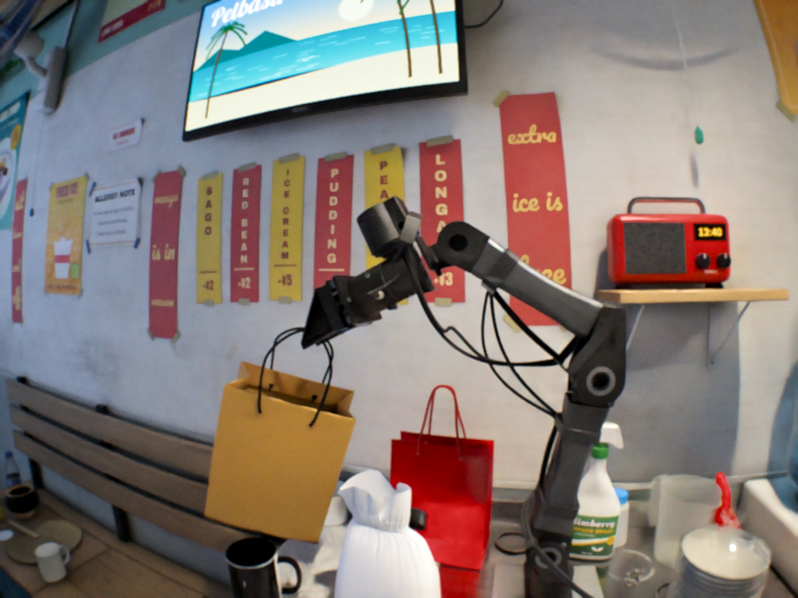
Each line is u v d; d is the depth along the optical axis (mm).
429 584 434
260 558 555
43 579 779
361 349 867
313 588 553
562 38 756
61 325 1199
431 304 827
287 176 924
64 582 798
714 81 664
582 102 747
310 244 905
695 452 668
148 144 1071
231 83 885
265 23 865
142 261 1062
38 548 813
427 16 753
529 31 775
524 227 778
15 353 1327
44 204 1255
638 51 710
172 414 1025
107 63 1168
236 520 574
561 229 758
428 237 830
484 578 582
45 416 1246
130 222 1081
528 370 772
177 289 1018
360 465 864
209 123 900
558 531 470
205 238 990
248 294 948
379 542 460
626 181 723
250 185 953
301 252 909
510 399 780
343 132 888
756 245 643
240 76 878
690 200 628
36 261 1264
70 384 1184
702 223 594
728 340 658
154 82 1079
